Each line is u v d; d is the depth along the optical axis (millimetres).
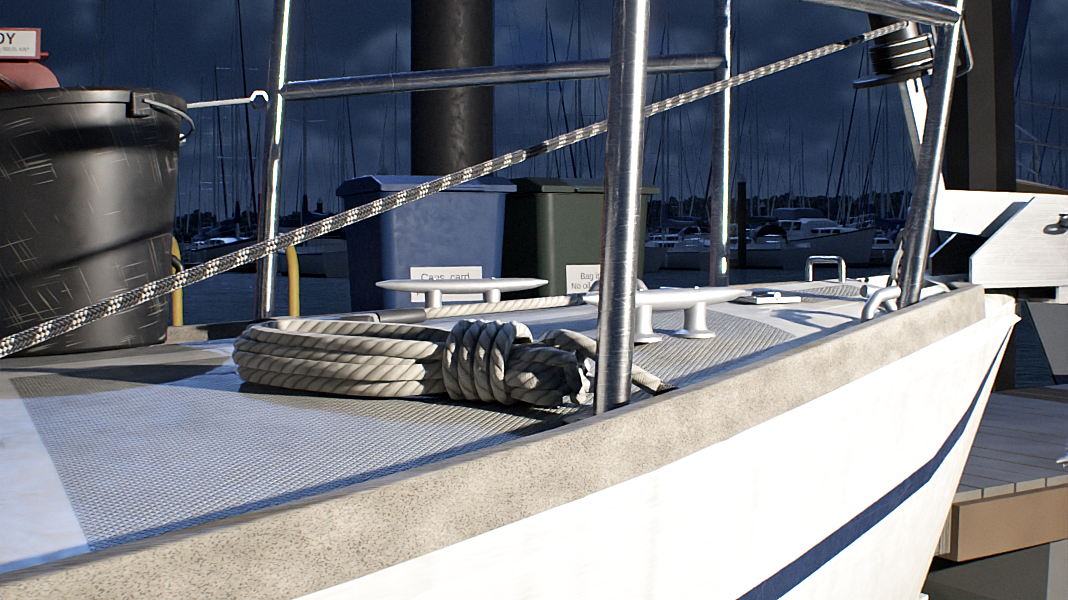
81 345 1289
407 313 1342
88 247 1283
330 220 744
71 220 1272
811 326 1227
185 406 907
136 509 665
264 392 956
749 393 902
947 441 1355
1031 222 1510
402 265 4523
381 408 902
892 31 1458
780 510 960
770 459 932
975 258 1467
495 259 4669
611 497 759
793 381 963
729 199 1650
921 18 1233
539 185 4698
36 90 1243
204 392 957
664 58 1664
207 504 680
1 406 908
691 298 1154
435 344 920
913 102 1562
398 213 4501
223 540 537
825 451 1024
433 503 639
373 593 604
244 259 691
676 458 818
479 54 5360
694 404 839
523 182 4798
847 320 1267
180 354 1184
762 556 942
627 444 774
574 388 896
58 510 656
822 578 1061
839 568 1096
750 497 913
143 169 1323
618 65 865
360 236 4724
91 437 808
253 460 766
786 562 981
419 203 4531
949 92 1307
